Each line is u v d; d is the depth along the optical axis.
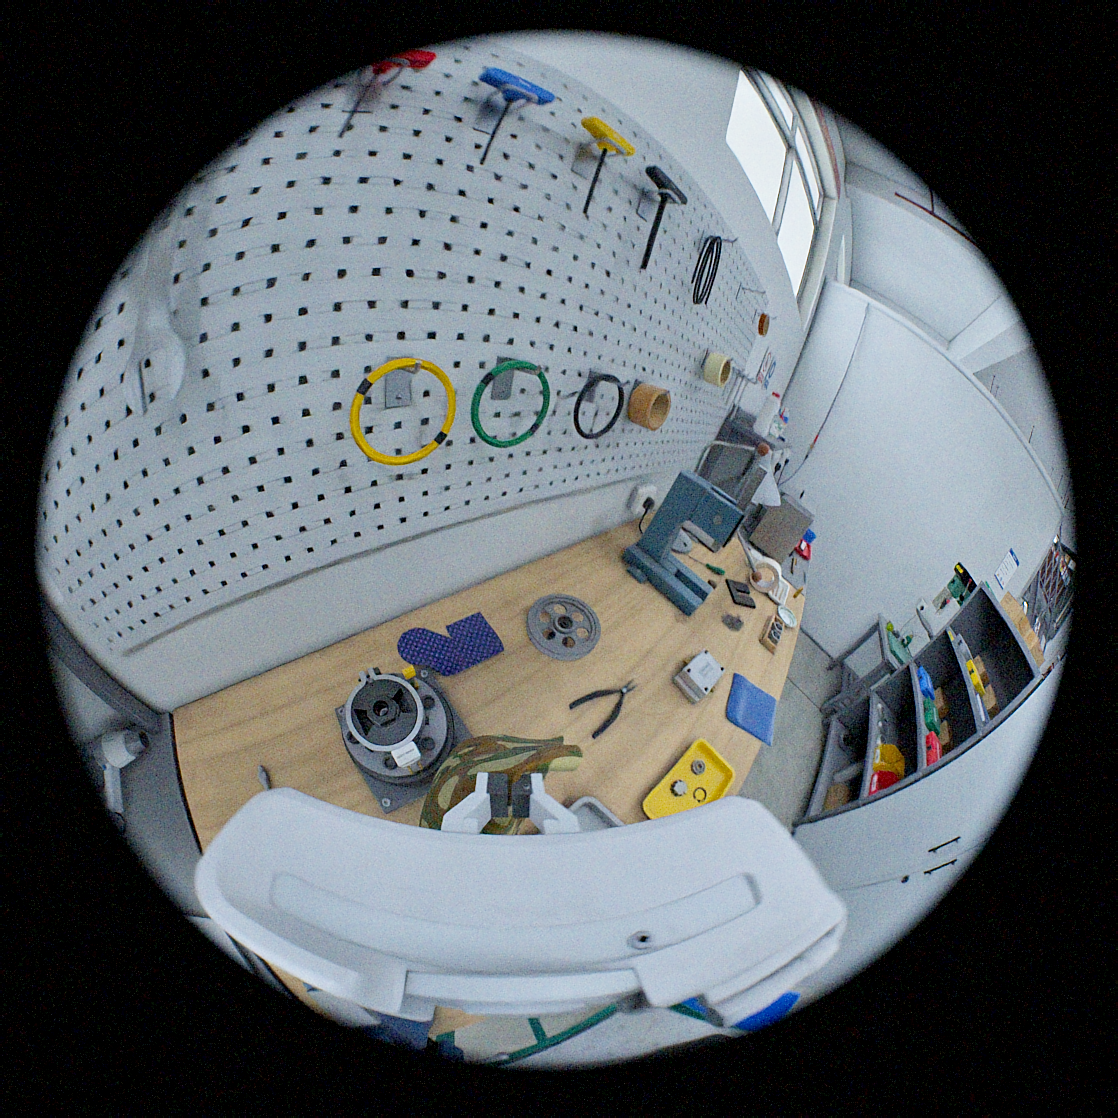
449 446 0.394
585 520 0.846
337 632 0.468
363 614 0.494
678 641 0.686
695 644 0.688
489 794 0.099
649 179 0.205
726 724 0.523
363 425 0.287
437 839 0.061
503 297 0.286
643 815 0.364
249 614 0.301
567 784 0.396
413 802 0.314
